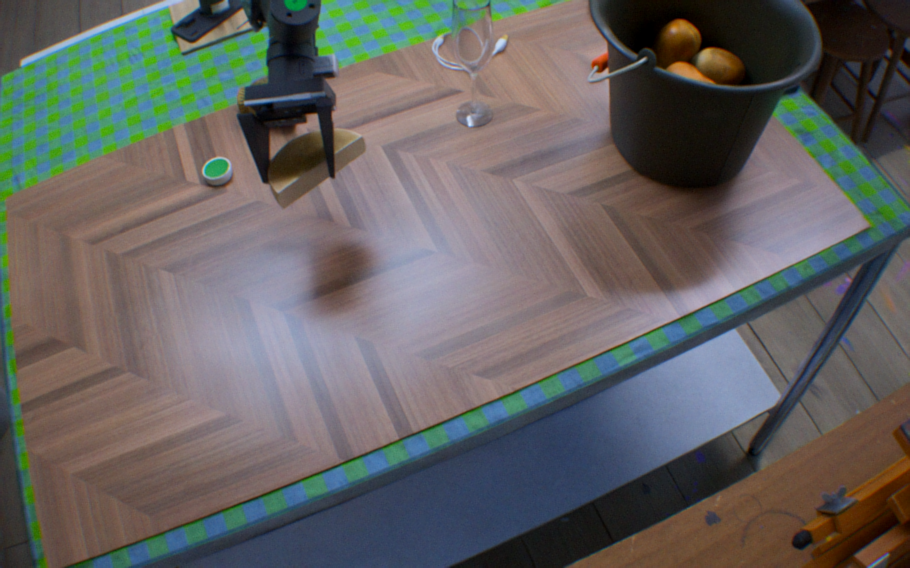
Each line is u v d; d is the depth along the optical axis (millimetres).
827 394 1872
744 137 1012
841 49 1958
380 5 1391
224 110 1238
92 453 895
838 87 2301
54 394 943
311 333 989
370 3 1396
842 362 1922
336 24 1363
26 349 984
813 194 1100
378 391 939
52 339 992
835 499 716
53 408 931
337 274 1040
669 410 1623
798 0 997
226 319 1004
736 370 1671
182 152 1186
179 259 1064
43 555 818
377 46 1319
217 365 965
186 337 990
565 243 1058
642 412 1623
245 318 1004
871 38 1994
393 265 1046
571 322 987
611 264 1036
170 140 1204
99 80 1314
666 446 1577
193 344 983
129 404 934
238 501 861
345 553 1469
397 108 1221
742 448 1803
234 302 1019
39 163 1198
